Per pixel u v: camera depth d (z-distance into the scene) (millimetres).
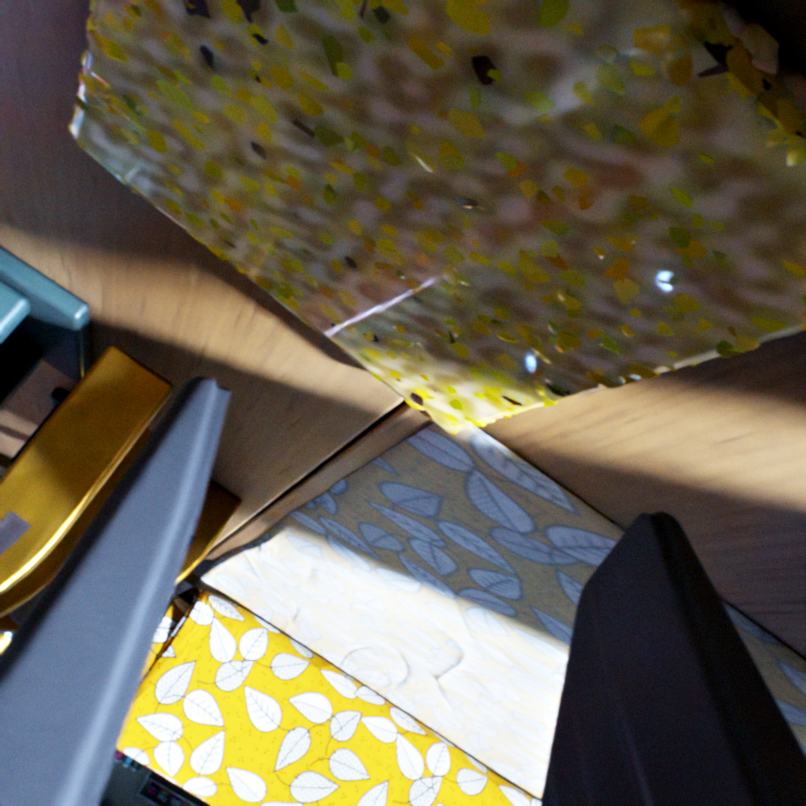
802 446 142
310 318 174
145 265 223
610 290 118
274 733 583
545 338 136
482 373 156
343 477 290
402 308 151
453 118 105
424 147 113
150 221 200
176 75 127
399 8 96
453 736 678
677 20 80
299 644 644
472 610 350
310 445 279
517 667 395
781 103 84
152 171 156
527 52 92
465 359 155
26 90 178
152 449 54
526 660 374
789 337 122
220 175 145
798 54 88
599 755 67
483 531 260
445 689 565
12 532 247
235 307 216
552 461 196
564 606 281
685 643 61
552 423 180
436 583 343
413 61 101
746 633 220
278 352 226
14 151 206
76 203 213
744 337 112
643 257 109
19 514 249
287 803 581
